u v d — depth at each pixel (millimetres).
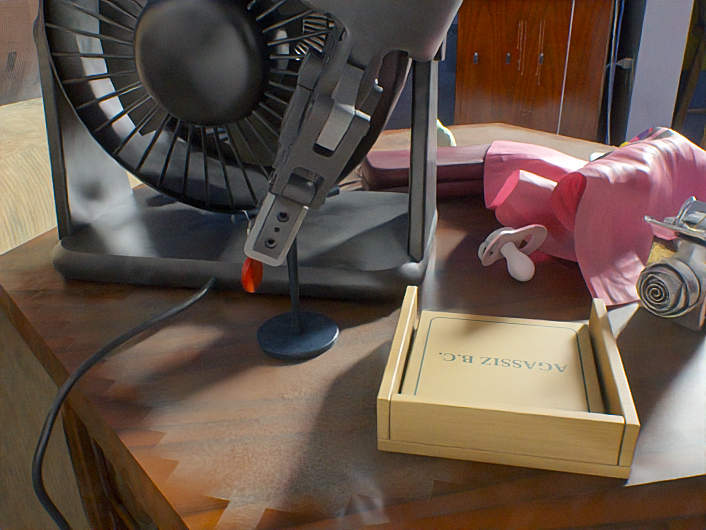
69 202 492
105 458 560
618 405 292
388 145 783
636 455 302
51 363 403
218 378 366
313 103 276
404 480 292
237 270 445
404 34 292
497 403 312
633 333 395
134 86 428
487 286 454
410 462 302
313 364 376
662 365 364
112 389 360
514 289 449
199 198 479
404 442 305
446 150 634
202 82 398
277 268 440
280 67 418
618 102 2281
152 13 384
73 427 576
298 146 288
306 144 286
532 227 457
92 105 449
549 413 284
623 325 403
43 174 623
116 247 474
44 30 429
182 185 470
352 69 295
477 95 2024
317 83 311
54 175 486
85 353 393
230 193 465
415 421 298
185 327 417
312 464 303
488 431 292
